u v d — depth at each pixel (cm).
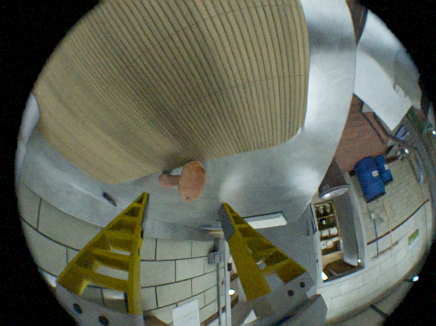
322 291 129.9
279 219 38.3
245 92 5.9
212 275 71.0
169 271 44.7
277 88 5.6
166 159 10.9
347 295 96.3
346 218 210.6
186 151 10.1
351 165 183.6
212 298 61.3
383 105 15.8
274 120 7.6
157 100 5.9
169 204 25.4
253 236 8.1
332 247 347.5
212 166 12.8
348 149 142.9
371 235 129.4
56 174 12.3
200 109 6.8
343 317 66.1
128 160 10.6
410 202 81.4
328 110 6.7
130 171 12.5
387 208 121.5
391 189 132.0
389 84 9.4
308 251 135.6
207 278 65.6
